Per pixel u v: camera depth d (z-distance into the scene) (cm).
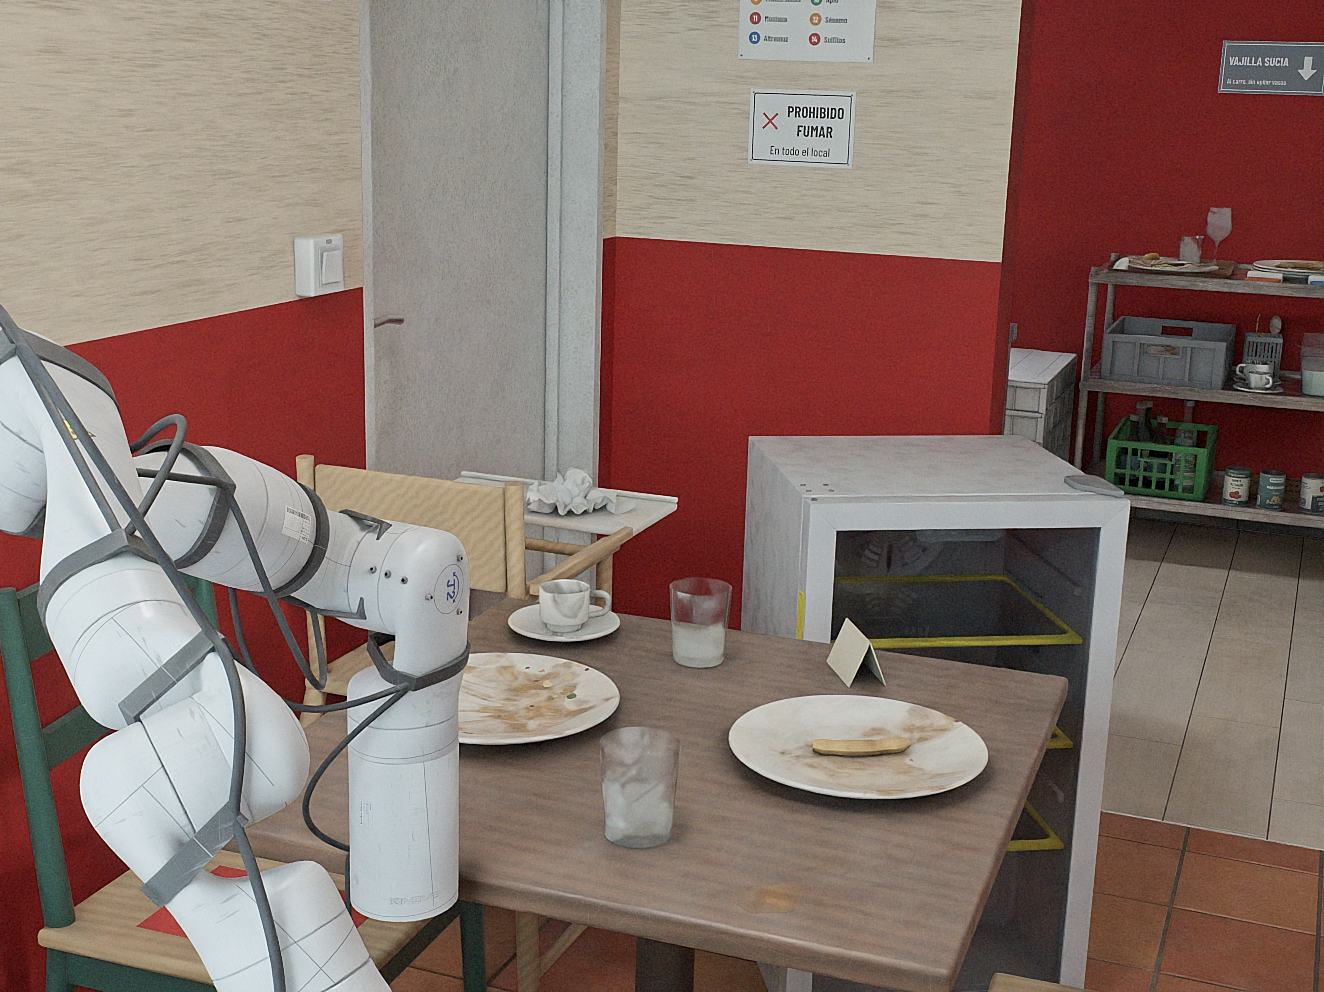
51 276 203.4
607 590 262.3
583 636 208.9
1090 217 566.5
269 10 237.7
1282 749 382.6
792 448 275.9
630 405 367.4
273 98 240.9
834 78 336.0
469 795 167.0
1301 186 540.8
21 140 196.4
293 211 248.6
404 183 298.2
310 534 123.9
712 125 347.3
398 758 138.6
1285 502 524.9
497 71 325.7
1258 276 504.6
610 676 200.6
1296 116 537.0
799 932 142.4
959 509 244.7
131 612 86.4
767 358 353.6
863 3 330.4
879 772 173.3
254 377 244.2
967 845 159.4
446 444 323.6
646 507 275.6
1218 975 285.0
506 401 345.4
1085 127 561.0
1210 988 280.9
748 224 348.9
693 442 363.8
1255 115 541.3
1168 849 331.0
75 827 219.0
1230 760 375.4
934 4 325.9
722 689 197.5
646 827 161.1
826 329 347.6
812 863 154.9
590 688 192.0
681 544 370.0
